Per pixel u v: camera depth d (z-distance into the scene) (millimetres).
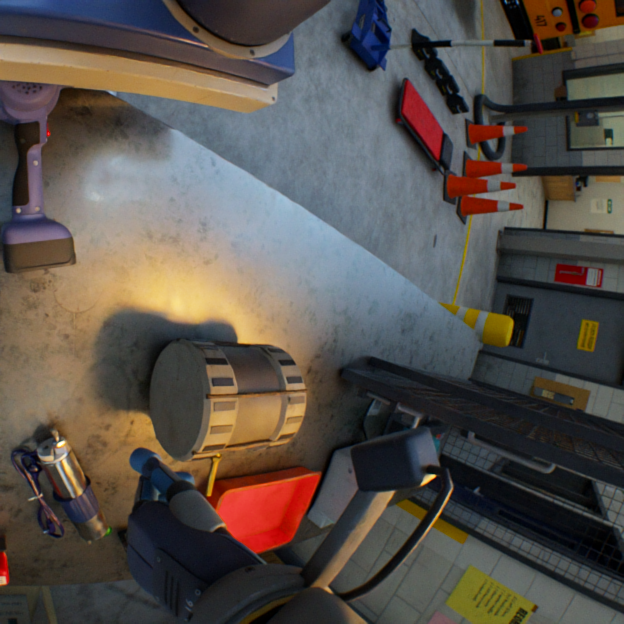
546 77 4239
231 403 381
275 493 685
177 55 272
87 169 429
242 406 397
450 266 3232
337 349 733
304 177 1931
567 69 3904
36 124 333
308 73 1891
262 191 579
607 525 1215
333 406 755
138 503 164
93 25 214
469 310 1551
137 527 148
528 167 4337
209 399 371
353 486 692
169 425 422
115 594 1523
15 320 397
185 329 526
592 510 1677
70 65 241
